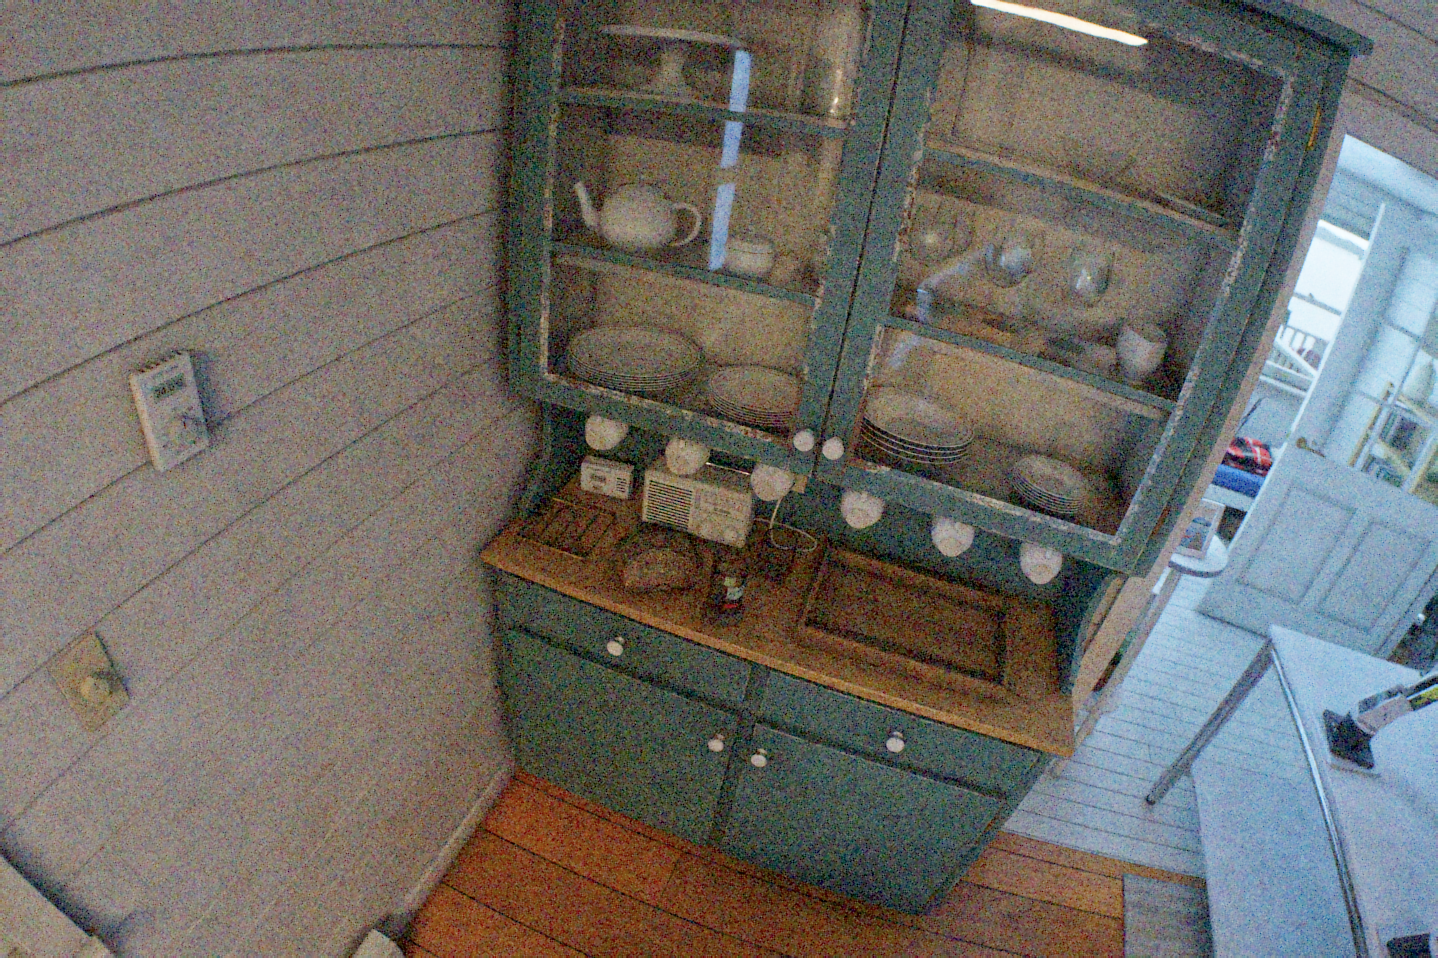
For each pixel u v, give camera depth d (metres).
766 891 1.694
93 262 0.509
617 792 1.714
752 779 1.491
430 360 1.104
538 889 1.619
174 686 0.733
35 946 0.502
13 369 0.456
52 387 0.503
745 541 1.516
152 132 0.520
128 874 0.670
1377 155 0.866
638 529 1.549
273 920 0.985
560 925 1.544
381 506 1.090
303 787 1.029
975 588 1.508
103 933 0.623
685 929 1.579
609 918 1.580
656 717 1.495
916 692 1.230
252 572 0.838
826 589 1.440
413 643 1.279
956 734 1.225
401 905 1.430
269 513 0.847
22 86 0.374
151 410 0.609
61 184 0.448
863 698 1.268
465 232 1.082
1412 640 2.675
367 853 1.262
